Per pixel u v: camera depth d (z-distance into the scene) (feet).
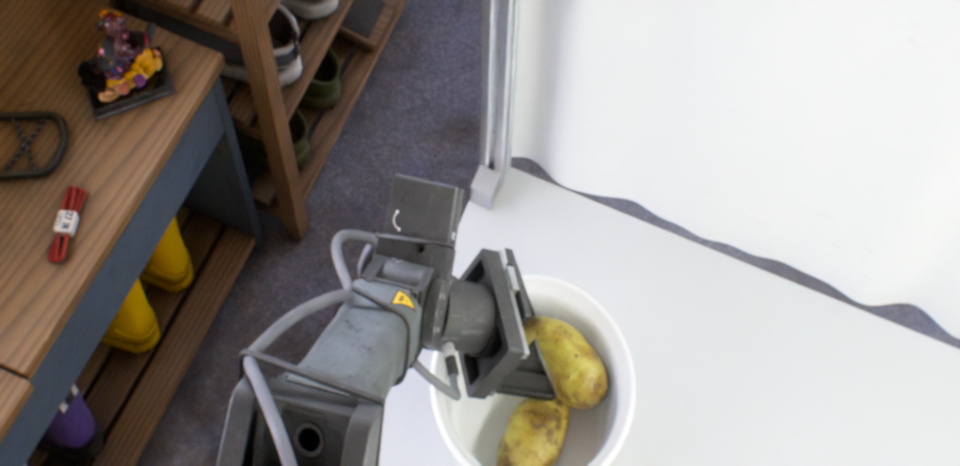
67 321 4.780
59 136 5.103
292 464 1.869
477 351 3.108
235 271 6.368
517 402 3.524
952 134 3.048
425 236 2.905
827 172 3.401
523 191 3.946
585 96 3.554
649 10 3.209
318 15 6.234
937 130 3.062
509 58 3.423
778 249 3.771
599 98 3.547
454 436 3.185
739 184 3.585
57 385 4.862
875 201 3.381
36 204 4.924
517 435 3.312
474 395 3.134
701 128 3.462
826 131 3.274
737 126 3.376
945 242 3.453
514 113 3.826
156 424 5.957
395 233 2.914
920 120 3.071
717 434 3.505
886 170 3.268
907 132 3.125
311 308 2.309
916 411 3.556
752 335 3.676
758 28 3.060
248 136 6.458
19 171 4.960
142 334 5.956
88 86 5.026
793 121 3.285
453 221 2.964
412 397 3.552
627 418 3.193
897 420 3.539
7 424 4.460
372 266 2.679
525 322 3.124
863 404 3.564
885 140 3.187
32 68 5.289
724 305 3.730
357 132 7.065
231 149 5.823
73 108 5.181
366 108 7.159
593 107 3.586
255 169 6.914
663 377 3.597
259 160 6.592
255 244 6.551
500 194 3.939
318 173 6.657
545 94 3.688
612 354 3.335
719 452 3.476
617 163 3.785
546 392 3.305
